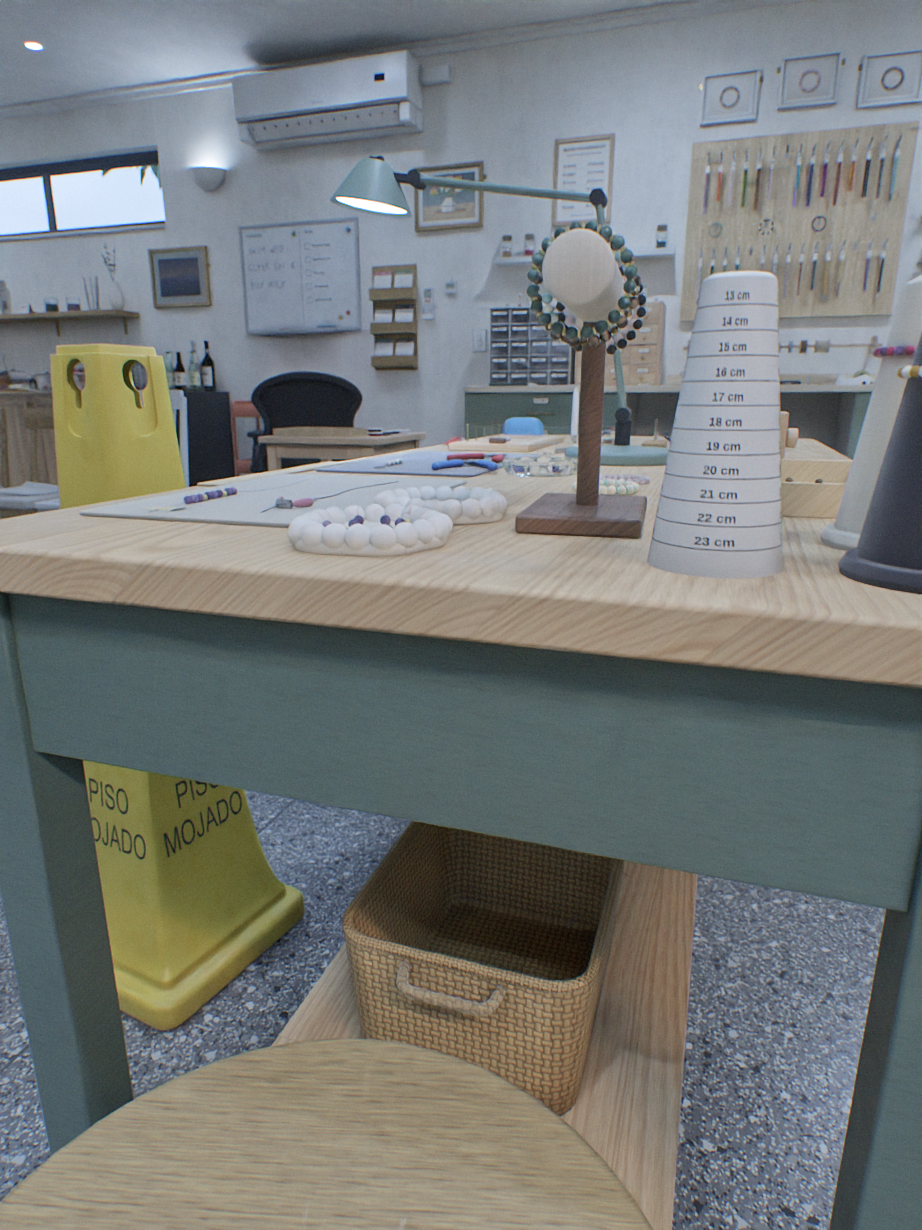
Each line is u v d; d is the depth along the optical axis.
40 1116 0.950
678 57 3.632
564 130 3.869
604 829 0.452
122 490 0.994
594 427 0.587
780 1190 0.861
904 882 0.403
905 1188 0.441
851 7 3.378
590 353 0.573
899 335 0.475
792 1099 0.973
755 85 3.555
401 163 4.166
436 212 4.163
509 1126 0.391
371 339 4.479
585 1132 0.692
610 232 0.459
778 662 0.367
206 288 4.708
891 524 0.405
